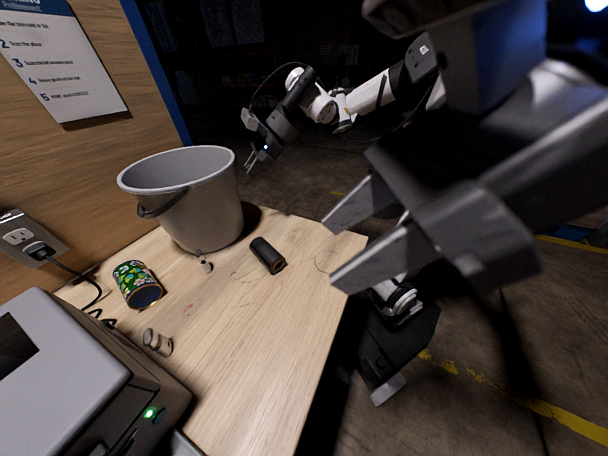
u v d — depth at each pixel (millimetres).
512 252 63
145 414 241
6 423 179
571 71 65
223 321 423
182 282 505
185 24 6147
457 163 81
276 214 712
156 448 274
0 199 393
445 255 71
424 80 498
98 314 443
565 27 69
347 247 572
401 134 124
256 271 521
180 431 298
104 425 198
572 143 59
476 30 64
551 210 73
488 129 79
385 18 89
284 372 349
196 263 551
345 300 448
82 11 420
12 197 405
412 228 90
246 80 6580
